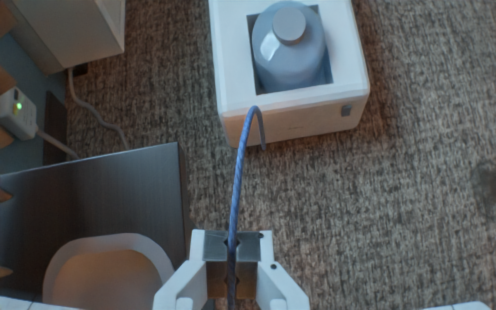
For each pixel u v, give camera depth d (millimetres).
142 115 1021
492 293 825
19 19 761
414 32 1008
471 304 128
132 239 310
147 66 1054
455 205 888
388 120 956
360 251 889
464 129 931
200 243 165
